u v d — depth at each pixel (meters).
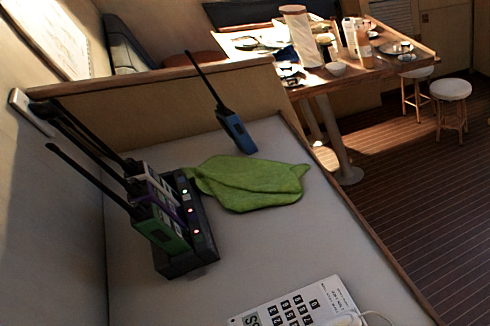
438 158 2.463
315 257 0.689
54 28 1.136
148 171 0.674
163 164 0.891
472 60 3.441
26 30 0.925
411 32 2.856
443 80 2.371
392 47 1.995
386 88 3.027
